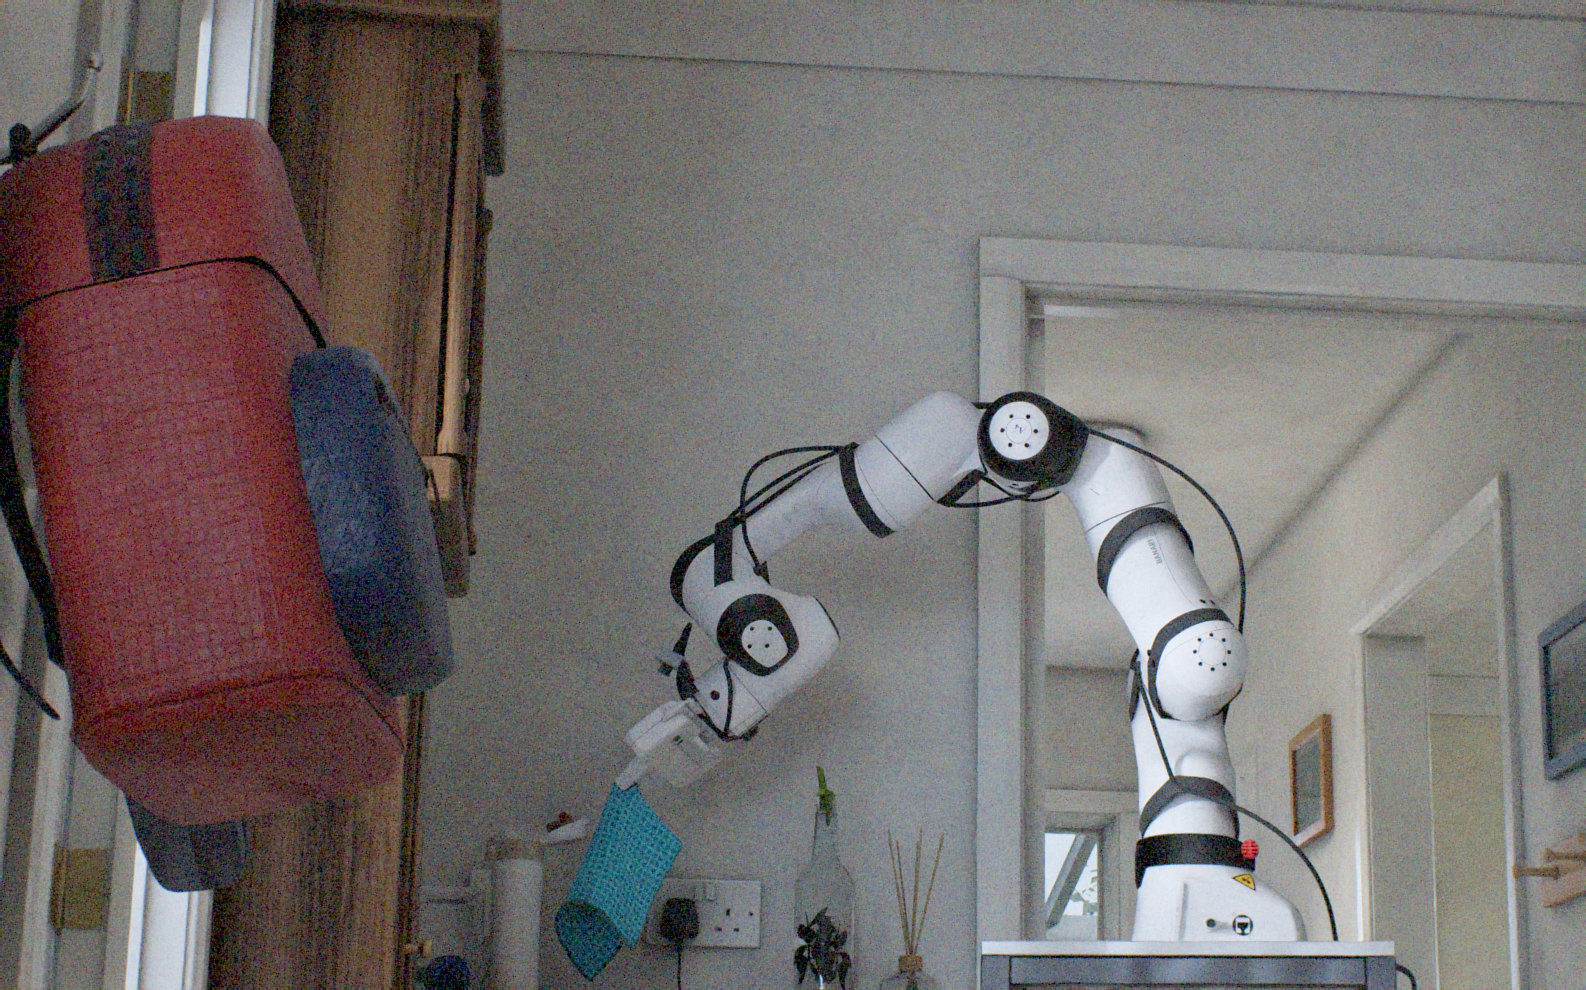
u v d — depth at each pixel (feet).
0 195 4.876
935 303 13.803
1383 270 13.951
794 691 12.191
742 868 13.061
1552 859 15.461
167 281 4.724
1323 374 19.244
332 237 10.595
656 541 13.412
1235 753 24.217
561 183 13.818
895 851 13.131
